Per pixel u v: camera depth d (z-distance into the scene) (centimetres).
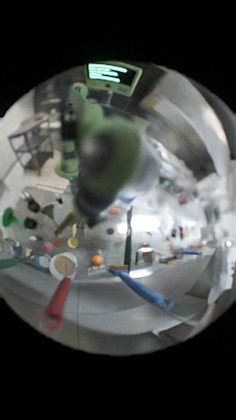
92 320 9.7
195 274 34.8
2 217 18.1
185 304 12.1
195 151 153.7
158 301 7.2
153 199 227.4
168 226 85.9
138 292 11.2
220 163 86.9
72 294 21.5
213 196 346.3
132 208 75.7
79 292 24.8
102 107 6.3
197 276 30.7
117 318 12.2
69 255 37.2
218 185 244.5
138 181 5.6
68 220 14.5
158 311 13.6
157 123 126.0
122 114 7.4
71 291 23.5
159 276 49.2
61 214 49.7
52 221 45.3
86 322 8.1
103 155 5.1
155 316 11.3
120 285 38.9
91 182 6.9
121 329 7.0
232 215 241.4
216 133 41.2
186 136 122.1
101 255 50.9
